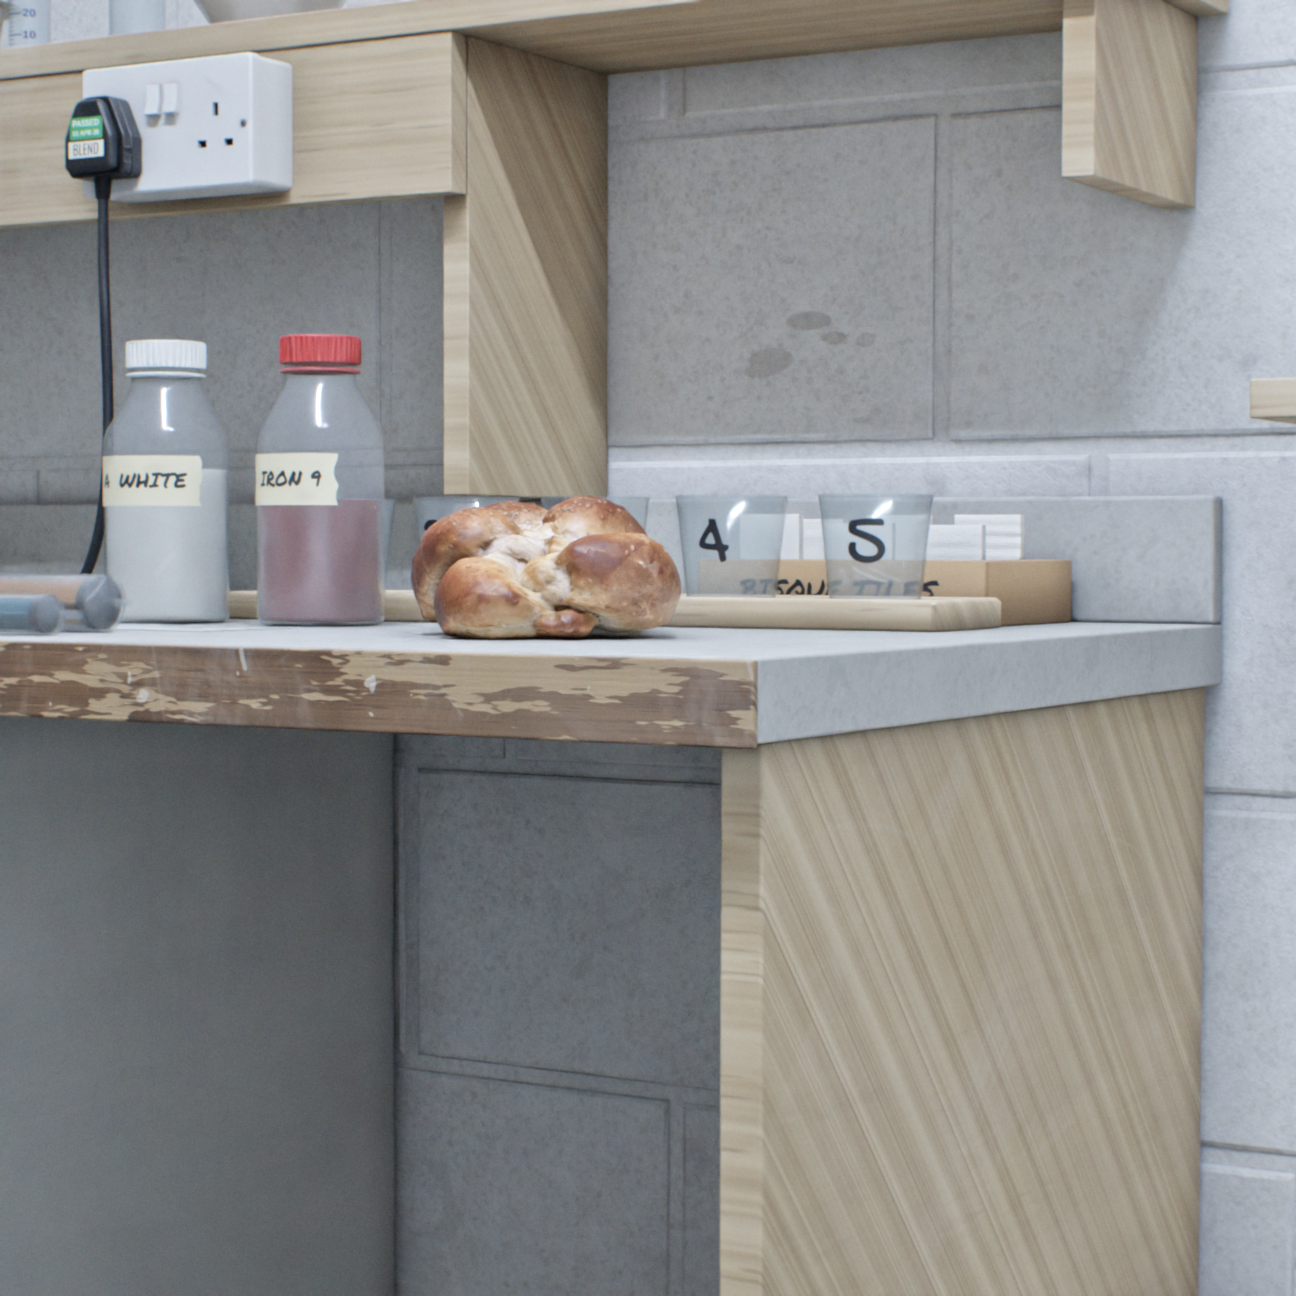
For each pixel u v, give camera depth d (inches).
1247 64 67.54
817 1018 50.16
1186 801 67.10
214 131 71.58
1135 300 69.14
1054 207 70.14
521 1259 79.45
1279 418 60.87
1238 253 67.77
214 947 73.71
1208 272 68.17
